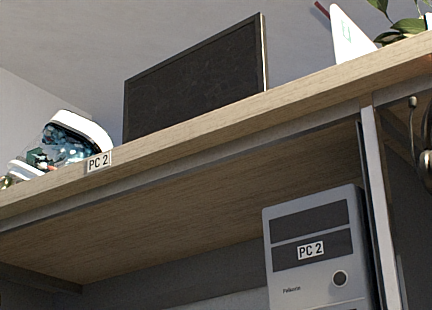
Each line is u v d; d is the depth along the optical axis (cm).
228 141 141.7
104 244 188.7
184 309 212.6
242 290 202.4
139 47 709.9
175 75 193.1
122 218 173.7
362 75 123.8
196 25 683.3
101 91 776.9
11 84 734.0
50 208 163.0
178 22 678.0
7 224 169.1
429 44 118.8
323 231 124.9
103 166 150.5
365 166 127.7
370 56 124.2
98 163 151.6
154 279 204.0
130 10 659.3
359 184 162.9
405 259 131.1
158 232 183.0
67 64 729.7
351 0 662.0
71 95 781.1
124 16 666.5
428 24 146.9
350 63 125.9
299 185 161.8
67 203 160.5
